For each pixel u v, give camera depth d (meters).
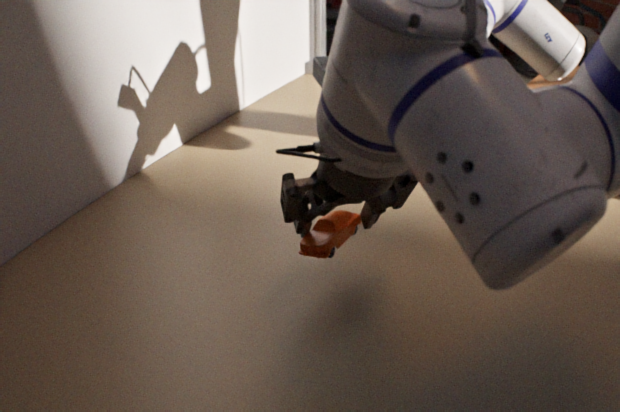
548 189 0.267
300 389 0.480
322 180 0.506
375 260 0.672
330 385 0.483
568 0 1.945
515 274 0.284
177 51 0.972
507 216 0.277
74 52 0.723
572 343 0.510
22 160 0.673
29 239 0.710
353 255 0.683
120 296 0.608
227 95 1.184
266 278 0.641
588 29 1.655
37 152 0.698
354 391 0.475
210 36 1.068
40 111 0.687
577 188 0.266
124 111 0.867
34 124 0.681
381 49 0.326
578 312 0.556
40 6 0.632
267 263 0.670
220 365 0.509
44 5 0.639
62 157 0.749
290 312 0.583
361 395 0.470
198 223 0.764
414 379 0.485
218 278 0.642
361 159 0.422
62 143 0.744
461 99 0.297
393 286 0.621
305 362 0.512
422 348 0.524
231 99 1.204
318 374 0.497
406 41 0.311
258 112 1.233
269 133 1.100
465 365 0.498
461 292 0.606
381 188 0.486
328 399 0.467
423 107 0.310
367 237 0.723
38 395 0.457
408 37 0.308
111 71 0.813
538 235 0.265
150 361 0.511
